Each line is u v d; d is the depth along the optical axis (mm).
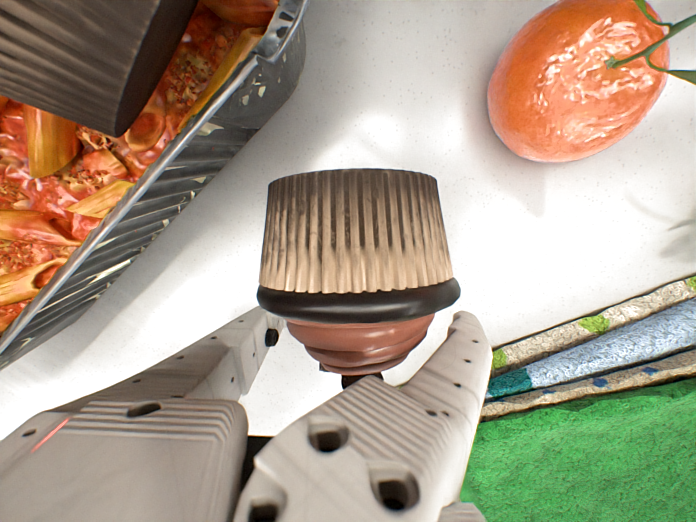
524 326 133
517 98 86
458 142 115
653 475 116
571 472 117
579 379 116
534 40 81
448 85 110
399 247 69
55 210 103
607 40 75
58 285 70
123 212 65
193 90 92
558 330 129
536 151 94
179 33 76
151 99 89
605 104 79
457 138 115
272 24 61
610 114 80
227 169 122
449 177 118
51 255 109
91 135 92
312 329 78
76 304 118
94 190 100
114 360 148
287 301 69
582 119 82
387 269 67
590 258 124
